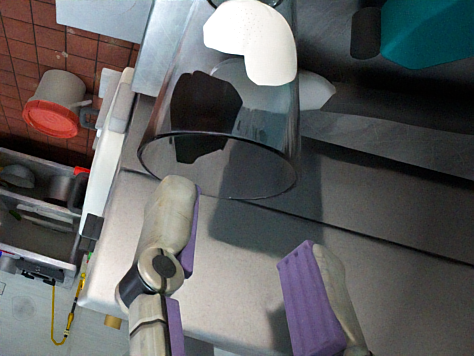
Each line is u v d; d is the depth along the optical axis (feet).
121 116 1.761
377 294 1.328
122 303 0.330
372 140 1.320
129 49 5.881
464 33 0.719
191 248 0.341
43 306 10.817
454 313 1.313
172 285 0.301
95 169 1.906
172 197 0.383
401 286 1.340
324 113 1.262
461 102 1.014
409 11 0.751
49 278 9.959
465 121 1.008
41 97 6.723
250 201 1.432
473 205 1.448
